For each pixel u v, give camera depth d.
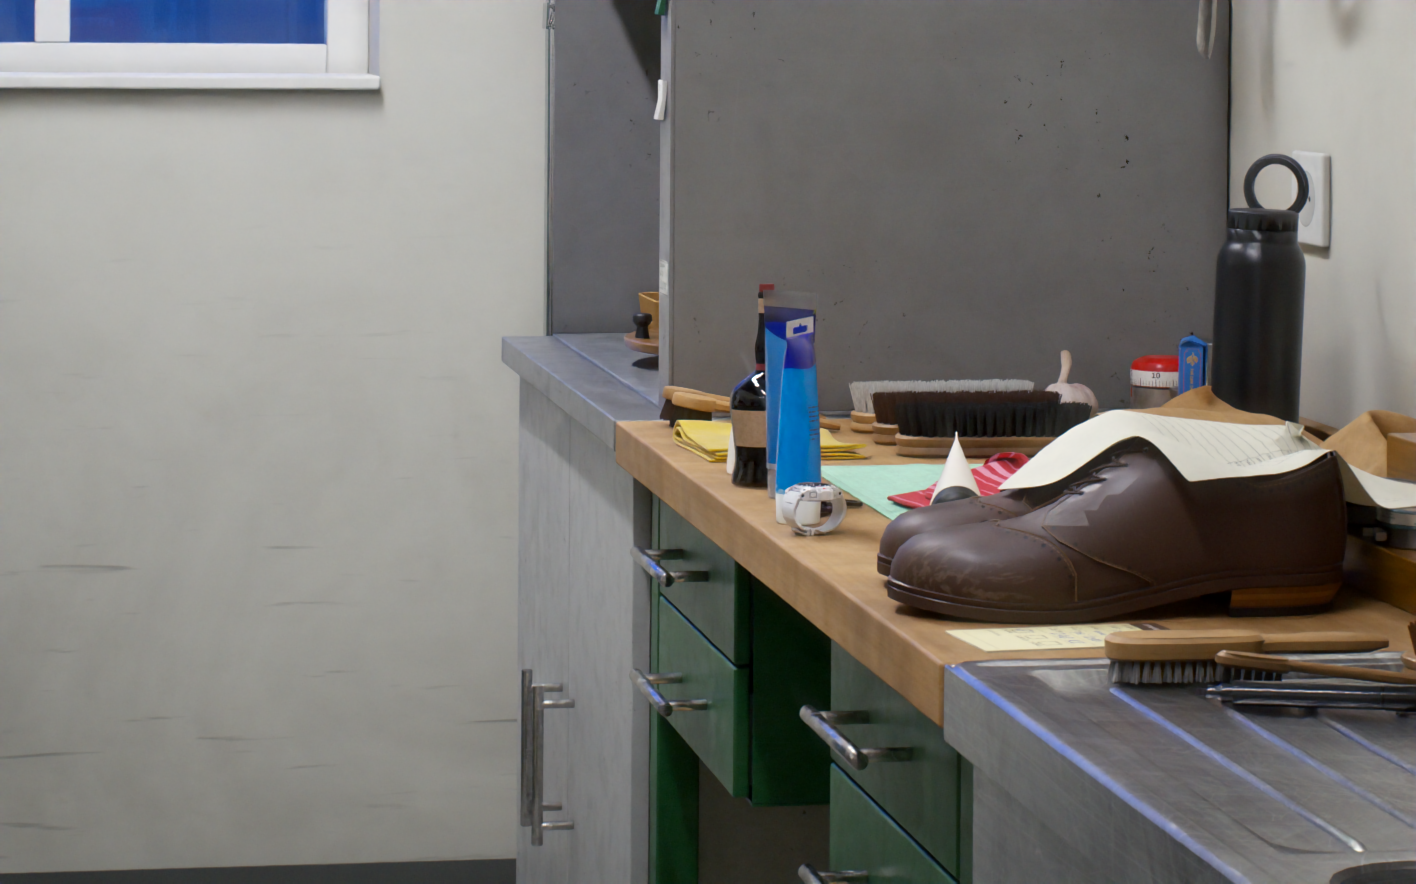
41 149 5.202
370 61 5.419
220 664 5.254
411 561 5.294
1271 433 2.575
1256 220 3.204
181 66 5.399
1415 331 3.152
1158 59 3.630
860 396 3.450
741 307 3.570
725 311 3.568
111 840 5.235
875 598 2.486
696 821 3.476
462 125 5.294
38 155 5.202
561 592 4.041
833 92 3.581
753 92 3.568
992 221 3.607
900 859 2.479
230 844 5.261
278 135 5.254
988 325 3.609
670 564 3.398
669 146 3.561
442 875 5.306
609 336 4.373
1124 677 2.195
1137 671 2.189
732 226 3.567
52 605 5.216
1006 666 2.220
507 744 5.320
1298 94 3.450
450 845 5.310
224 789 5.258
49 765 5.219
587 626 3.846
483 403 5.306
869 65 3.586
